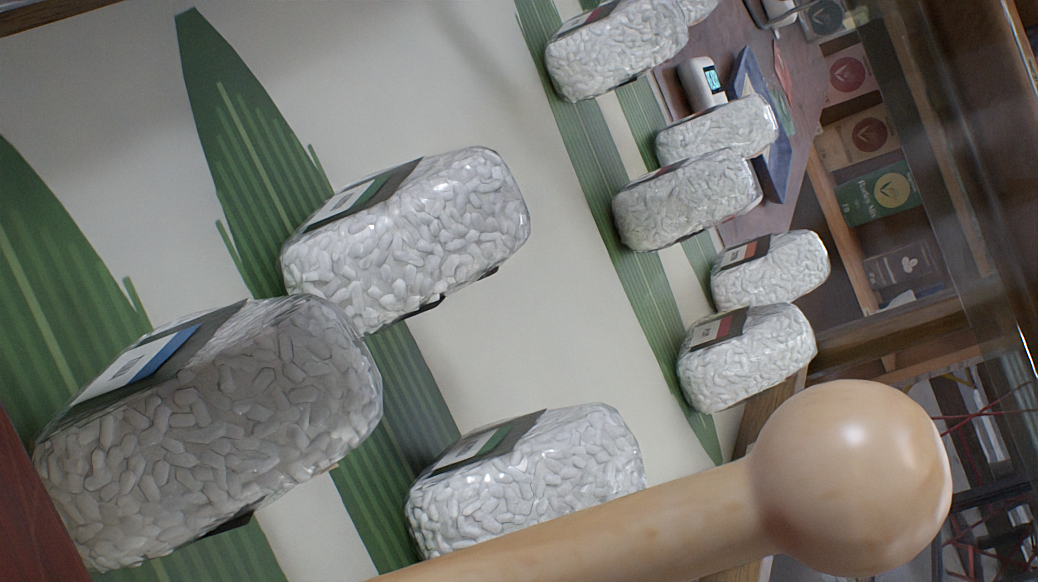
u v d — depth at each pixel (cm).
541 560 10.8
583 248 80.5
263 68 53.8
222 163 48.9
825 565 10.1
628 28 83.1
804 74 213.7
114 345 40.5
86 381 39.0
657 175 86.4
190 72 49.0
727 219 87.0
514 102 78.1
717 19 165.3
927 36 488.0
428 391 57.3
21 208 38.9
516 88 79.1
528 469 50.6
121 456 34.0
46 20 42.9
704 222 85.6
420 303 49.0
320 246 47.9
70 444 34.1
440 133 67.2
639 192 85.0
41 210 39.6
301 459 35.2
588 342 76.1
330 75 58.7
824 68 236.6
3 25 41.0
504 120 75.7
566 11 93.0
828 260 529.8
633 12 83.3
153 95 46.5
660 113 106.6
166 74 47.6
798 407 10.2
